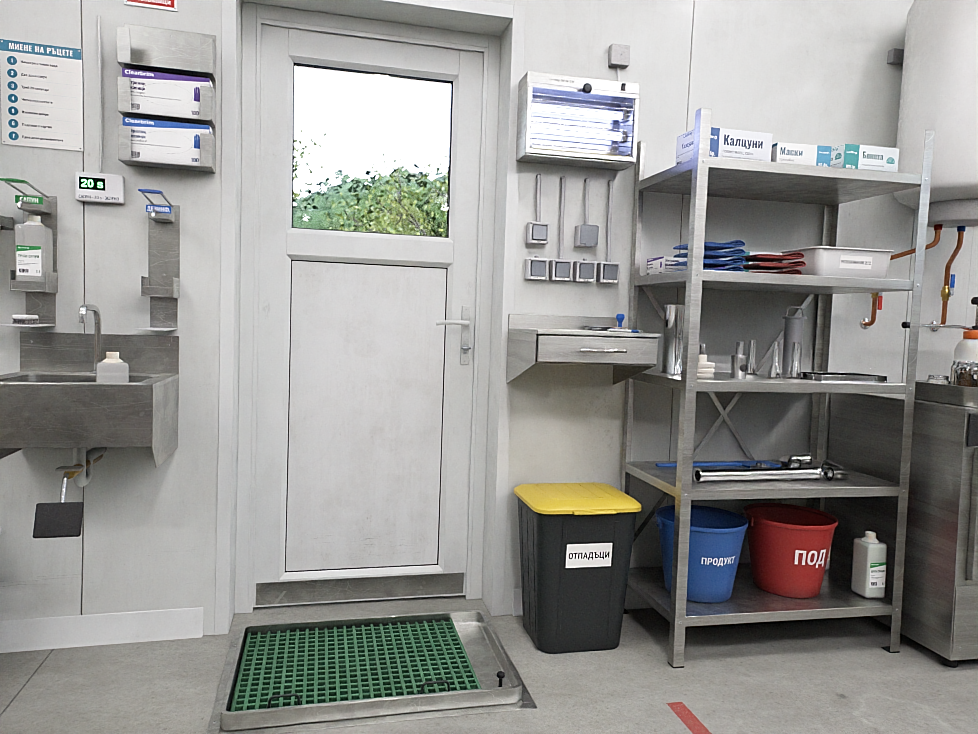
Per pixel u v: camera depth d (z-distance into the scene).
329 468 2.645
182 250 2.300
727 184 2.448
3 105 2.163
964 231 2.725
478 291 2.690
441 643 2.321
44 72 2.181
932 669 2.349
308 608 2.628
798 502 2.875
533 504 2.304
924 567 2.424
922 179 2.361
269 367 2.552
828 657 2.396
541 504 2.278
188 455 2.343
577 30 2.547
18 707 1.951
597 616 2.349
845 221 2.841
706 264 2.330
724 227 2.725
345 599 2.665
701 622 2.286
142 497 2.320
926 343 2.962
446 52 2.622
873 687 2.212
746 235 2.748
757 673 2.263
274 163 2.512
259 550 2.585
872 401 2.654
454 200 2.666
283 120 2.510
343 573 2.665
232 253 2.331
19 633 2.262
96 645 2.306
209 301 2.327
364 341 2.644
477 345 2.702
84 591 2.300
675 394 2.724
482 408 2.721
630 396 2.664
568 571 2.305
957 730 2.000
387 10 2.466
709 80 2.673
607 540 2.322
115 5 2.216
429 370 2.705
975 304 2.756
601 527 2.311
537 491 2.414
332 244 2.574
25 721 1.887
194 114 2.216
